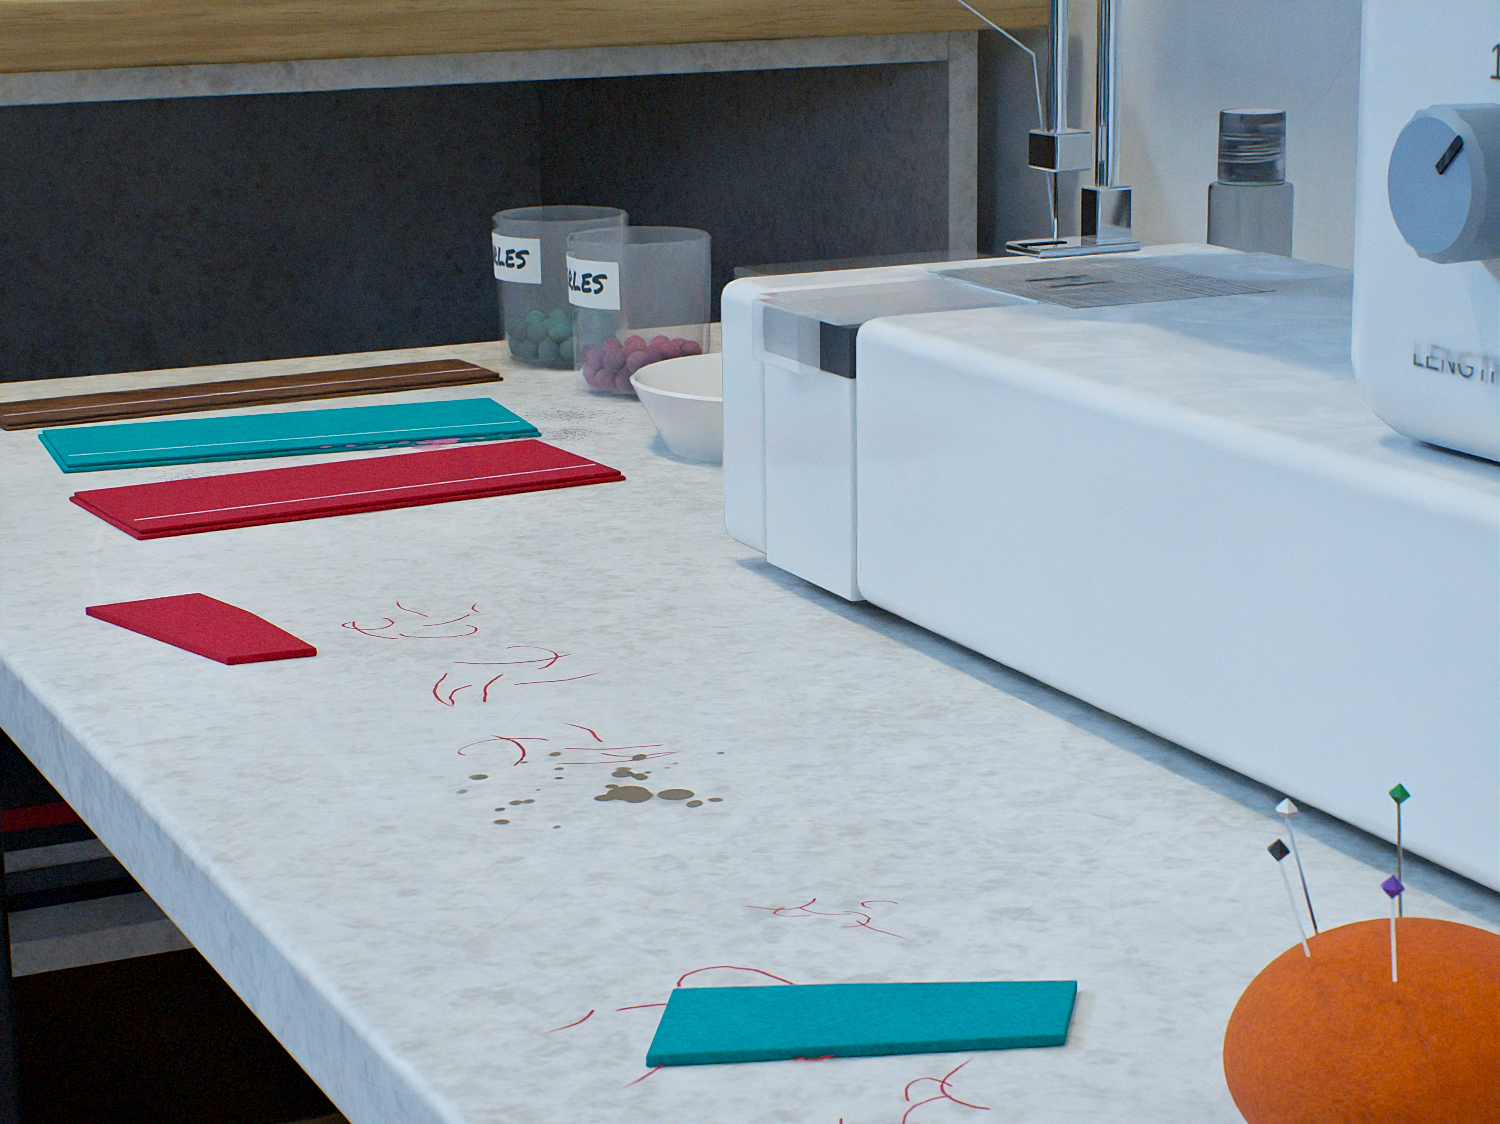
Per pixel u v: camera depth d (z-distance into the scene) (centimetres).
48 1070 188.0
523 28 134.9
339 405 119.7
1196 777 71.9
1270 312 84.0
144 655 83.7
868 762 73.4
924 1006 57.6
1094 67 146.7
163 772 73.3
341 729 76.6
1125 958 60.6
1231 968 60.0
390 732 76.3
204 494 102.4
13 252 185.7
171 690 80.3
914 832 68.3
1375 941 49.5
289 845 67.9
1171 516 70.8
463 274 198.2
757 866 66.2
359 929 62.7
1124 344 79.2
